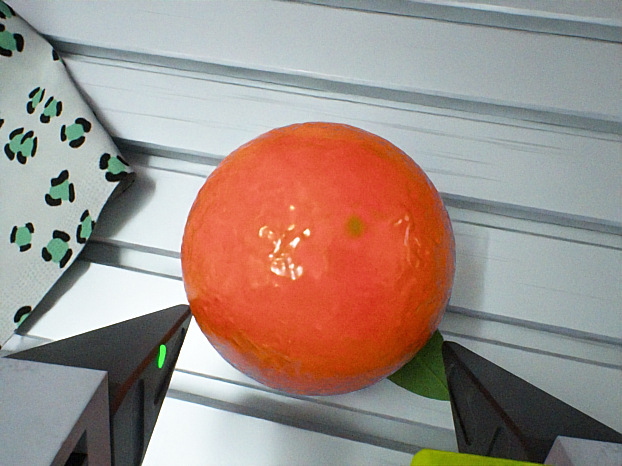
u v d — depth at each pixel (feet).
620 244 0.626
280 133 0.403
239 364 0.401
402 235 0.358
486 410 0.359
